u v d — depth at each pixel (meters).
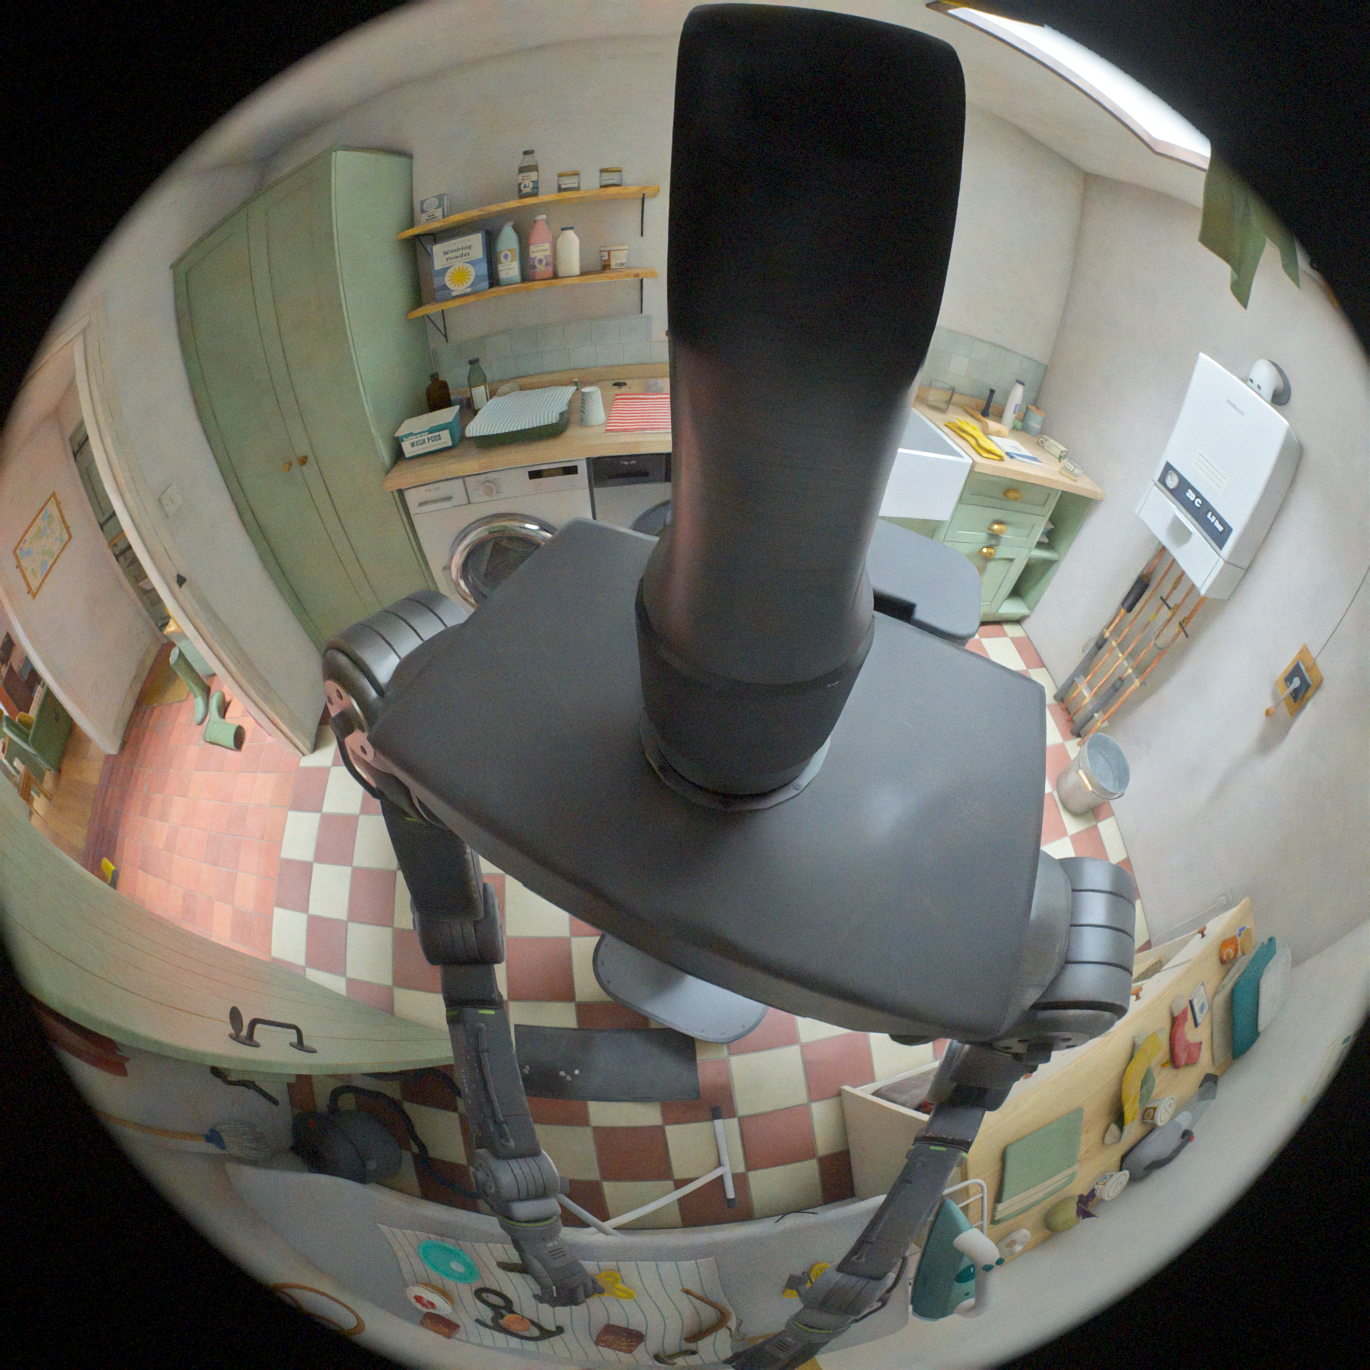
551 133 0.676
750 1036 1.115
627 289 1.280
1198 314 0.512
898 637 0.209
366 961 1.121
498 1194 0.215
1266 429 0.390
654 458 1.313
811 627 0.096
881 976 0.124
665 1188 0.788
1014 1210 0.262
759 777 0.148
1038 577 1.950
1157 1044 0.385
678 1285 0.205
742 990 0.214
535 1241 0.188
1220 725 0.942
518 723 0.175
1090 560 1.595
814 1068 1.047
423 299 1.113
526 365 1.448
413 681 0.185
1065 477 1.406
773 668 0.106
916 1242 0.381
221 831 1.263
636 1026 1.124
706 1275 0.220
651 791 0.161
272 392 0.784
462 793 0.156
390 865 1.340
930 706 0.186
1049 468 1.427
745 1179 0.814
